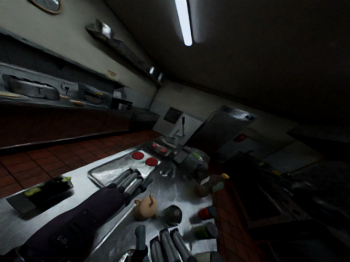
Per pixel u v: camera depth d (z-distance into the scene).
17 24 0.746
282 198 1.008
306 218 0.788
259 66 1.026
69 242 0.103
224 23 0.745
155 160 0.645
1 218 0.221
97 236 0.250
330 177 1.245
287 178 1.547
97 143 1.577
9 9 0.692
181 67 1.789
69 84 1.219
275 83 1.190
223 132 1.797
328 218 0.755
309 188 1.188
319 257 0.844
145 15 0.964
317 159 1.491
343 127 0.926
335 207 0.945
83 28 1.007
